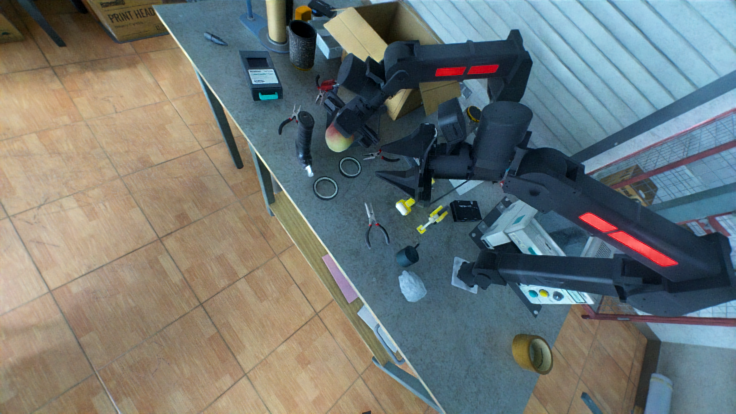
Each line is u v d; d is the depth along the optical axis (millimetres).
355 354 1255
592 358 1780
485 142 316
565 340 1757
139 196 1188
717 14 1064
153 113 1359
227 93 630
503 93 488
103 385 920
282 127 642
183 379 1001
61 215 1062
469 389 559
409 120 830
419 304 594
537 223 616
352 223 614
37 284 959
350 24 661
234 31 714
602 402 1666
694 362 1732
